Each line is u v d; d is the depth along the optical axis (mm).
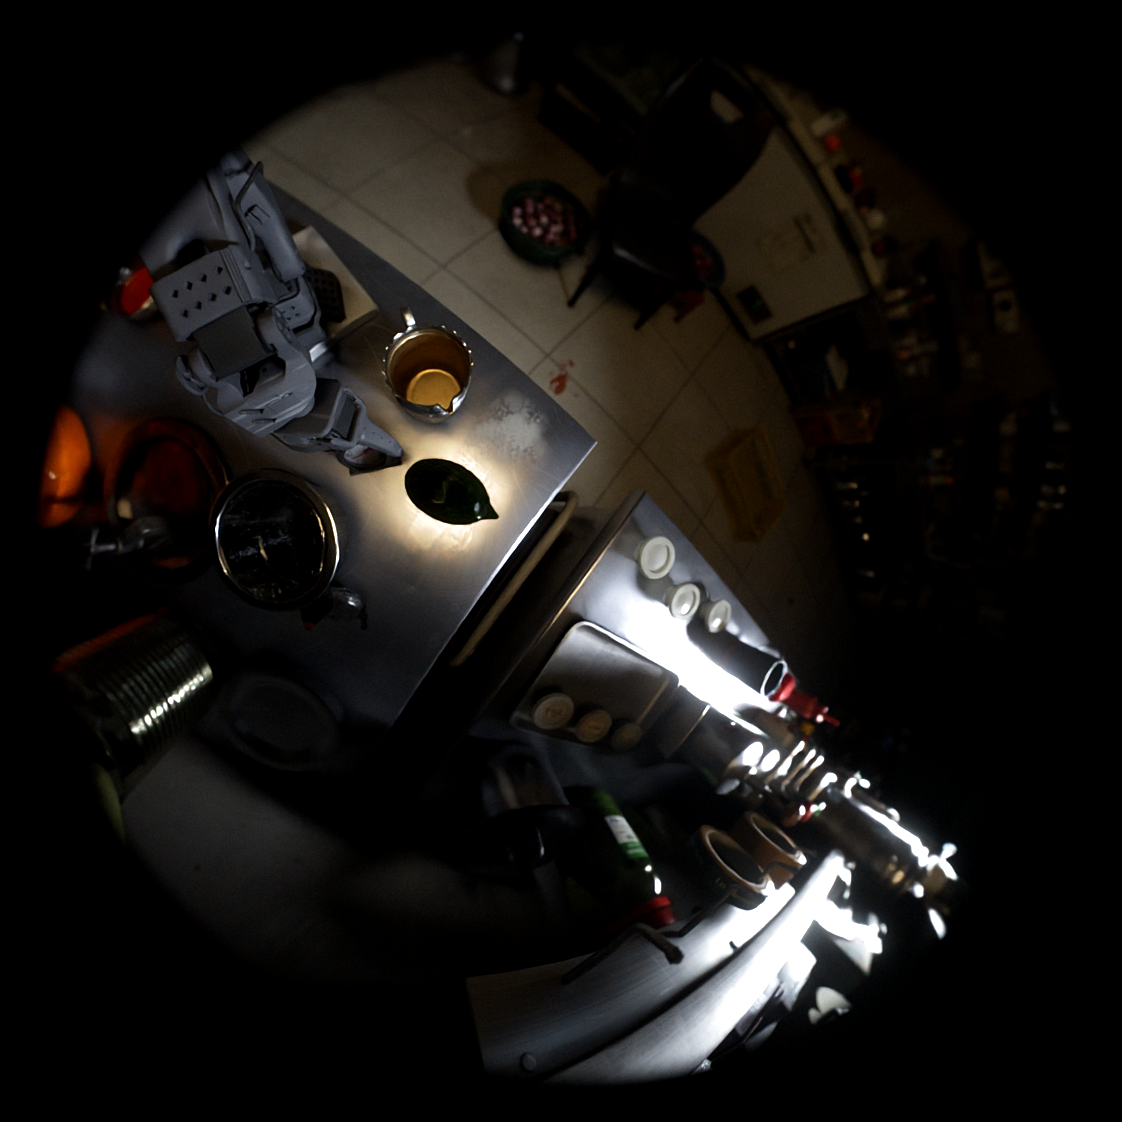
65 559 123
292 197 156
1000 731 1645
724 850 235
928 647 3013
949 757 2075
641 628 463
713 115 369
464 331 282
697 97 325
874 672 3487
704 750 422
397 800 406
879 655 3550
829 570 2454
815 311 1004
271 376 115
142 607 184
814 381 1465
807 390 1559
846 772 560
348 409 180
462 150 699
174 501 188
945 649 2707
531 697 411
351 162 561
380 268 227
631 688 483
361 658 311
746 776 372
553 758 456
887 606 2448
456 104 592
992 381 781
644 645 474
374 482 284
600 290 1106
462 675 548
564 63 437
